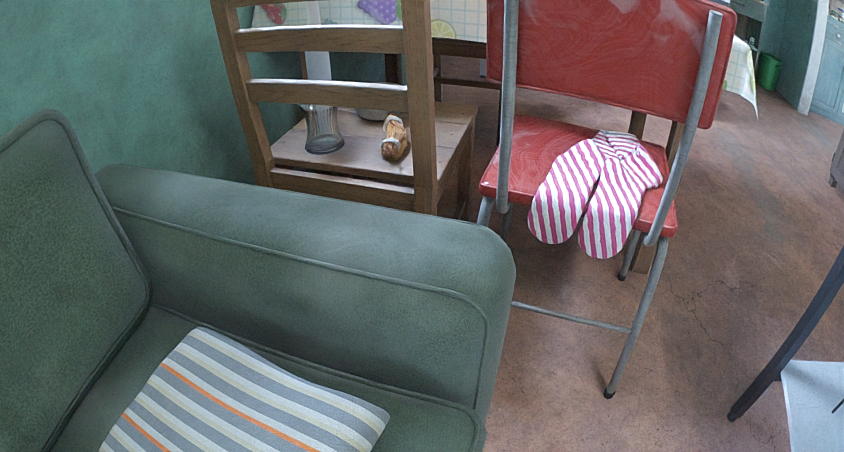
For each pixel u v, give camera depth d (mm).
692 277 1237
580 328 1118
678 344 1044
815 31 2114
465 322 473
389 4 942
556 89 632
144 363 546
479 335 489
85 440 422
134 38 721
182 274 587
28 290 381
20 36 439
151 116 835
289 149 949
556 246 1374
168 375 456
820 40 2130
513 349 1077
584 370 1013
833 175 1635
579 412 922
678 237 1391
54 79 551
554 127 1024
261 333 618
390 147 887
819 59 2228
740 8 2540
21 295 369
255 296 556
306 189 916
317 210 554
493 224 1464
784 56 2751
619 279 1243
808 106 2508
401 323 495
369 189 867
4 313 340
